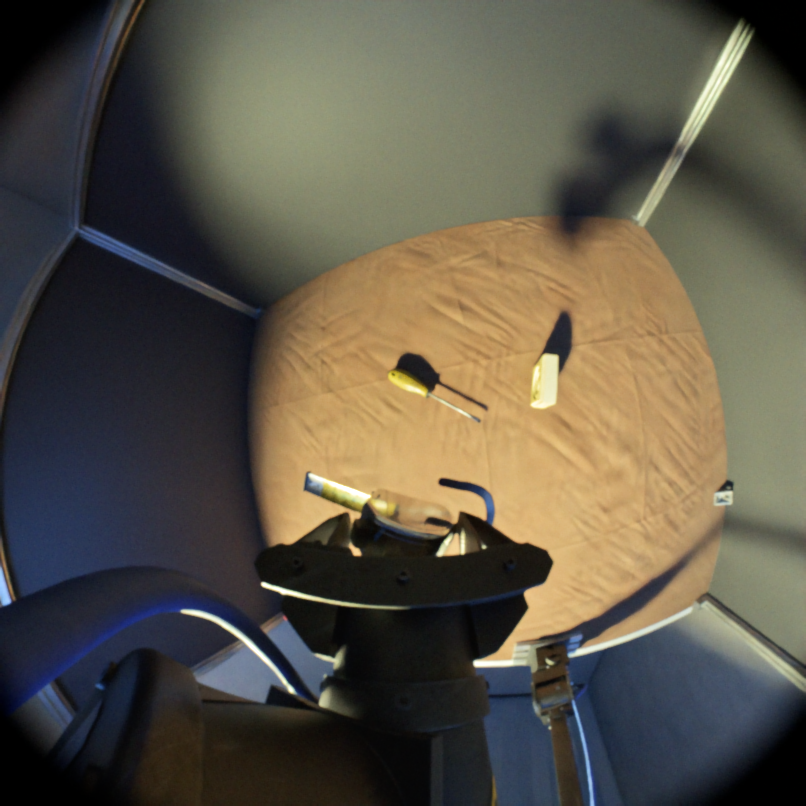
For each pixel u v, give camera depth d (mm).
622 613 194
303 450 565
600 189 244
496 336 432
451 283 481
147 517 245
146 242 208
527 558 58
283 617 485
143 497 253
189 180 151
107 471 173
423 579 57
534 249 415
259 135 142
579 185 262
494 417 415
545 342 393
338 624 59
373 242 544
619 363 324
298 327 638
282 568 55
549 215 400
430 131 208
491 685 751
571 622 251
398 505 142
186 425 439
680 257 192
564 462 352
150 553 211
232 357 638
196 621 220
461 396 443
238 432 632
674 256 211
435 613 55
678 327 245
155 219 175
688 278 194
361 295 566
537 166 252
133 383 275
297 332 636
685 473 210
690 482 197
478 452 417
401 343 503
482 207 419
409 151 259
